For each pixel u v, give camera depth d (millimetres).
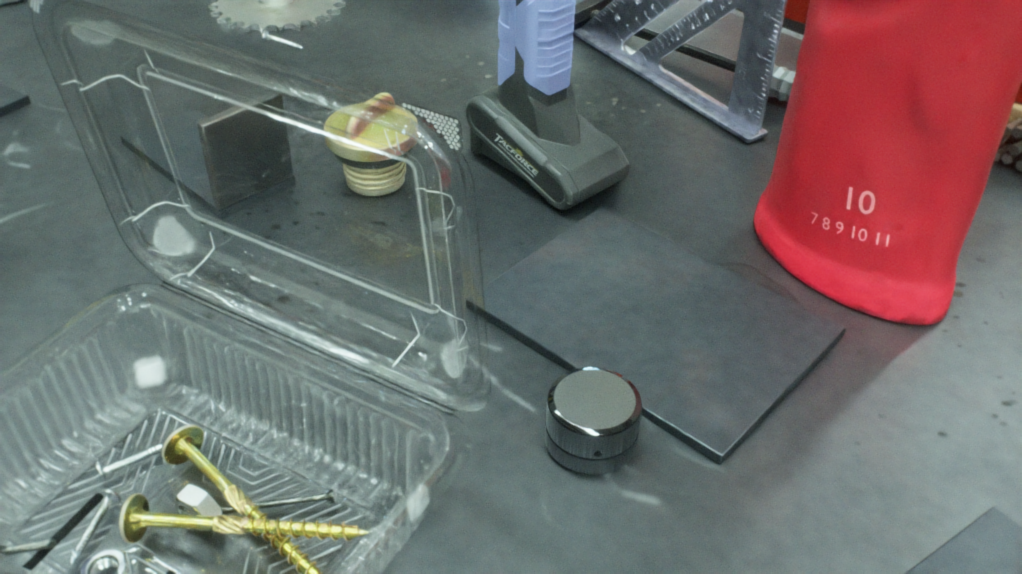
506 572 384
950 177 456
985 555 388
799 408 454
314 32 736
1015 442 440
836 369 473
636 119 648
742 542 397
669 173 600
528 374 467
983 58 423
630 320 489
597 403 417
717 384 456
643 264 523
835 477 423
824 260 508
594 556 391
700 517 406
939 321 501
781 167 523
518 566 387
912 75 440
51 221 552
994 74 427
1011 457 433
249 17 743
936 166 455
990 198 585
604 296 502
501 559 389
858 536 400
